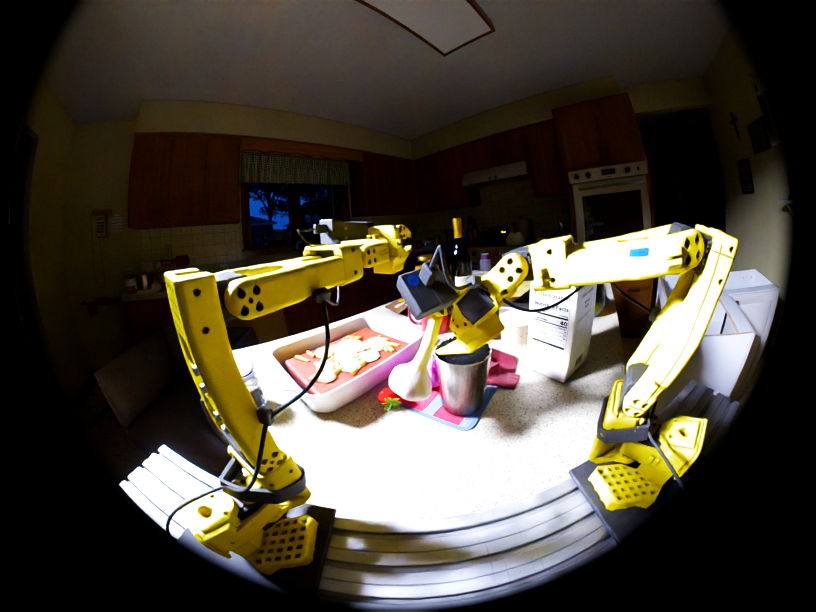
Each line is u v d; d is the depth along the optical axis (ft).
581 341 0.937
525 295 2.421
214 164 4.830
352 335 1.742
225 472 0.207
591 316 0.987
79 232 2.017
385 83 5.674
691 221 4.995
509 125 7.054
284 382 0.961
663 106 3.612
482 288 0.551
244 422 0.245
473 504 0.344
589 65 4.097
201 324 0.257
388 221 10.537
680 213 6.204
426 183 10.092
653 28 1.753
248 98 5.044
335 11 2.958
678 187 6.188
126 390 0.950
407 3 2.705
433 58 4.686
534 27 3.279
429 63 4.886
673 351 0.181
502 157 7.503
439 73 5.335
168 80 2.985
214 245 5.454
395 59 4.659
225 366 0.272
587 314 0.957
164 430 0.992
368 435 0.784
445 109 7.512
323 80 5.119
